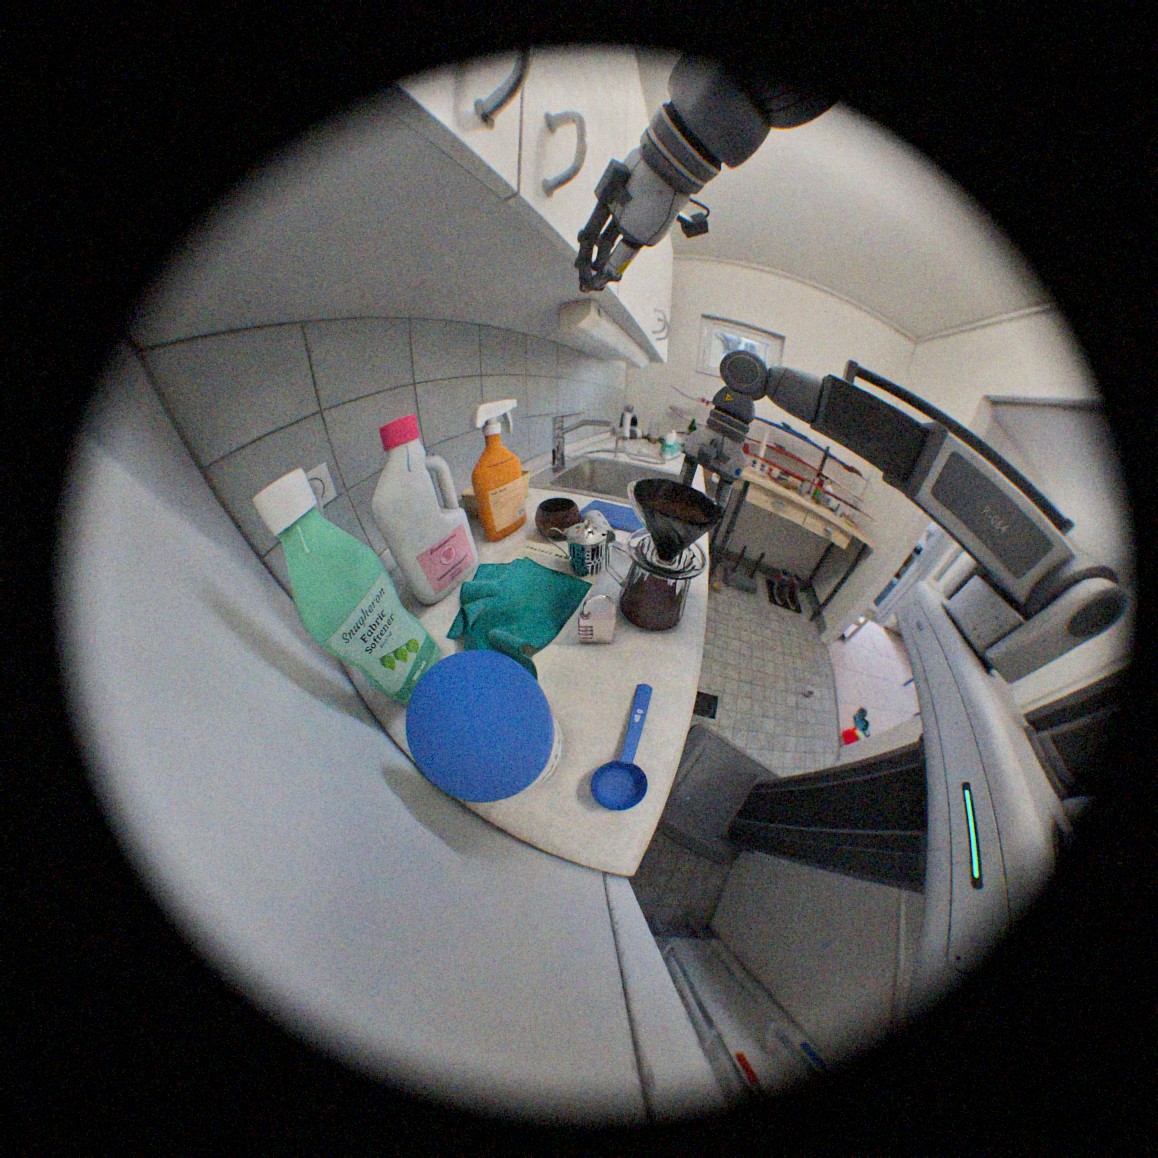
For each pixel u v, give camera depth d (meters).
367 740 0.113
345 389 0.125
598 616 0.258
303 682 0.079
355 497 0.244
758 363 0.130
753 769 0.564
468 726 0.117
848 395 0.078
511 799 0.149
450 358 0.270
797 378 0.111
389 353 0.151
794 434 0.898
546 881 0.066
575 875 0.084
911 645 0.108
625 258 0.060
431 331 0.186
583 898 0.055
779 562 1.680
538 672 0.256
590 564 0.348
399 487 0.194
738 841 0.323
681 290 0.557
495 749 0.109
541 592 0.341
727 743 0.670
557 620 0.303
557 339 0.481
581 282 0.101
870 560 0.812
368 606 0.135
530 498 0.578
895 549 0.564
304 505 0.063
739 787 0.523
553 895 0.052
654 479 0.243
